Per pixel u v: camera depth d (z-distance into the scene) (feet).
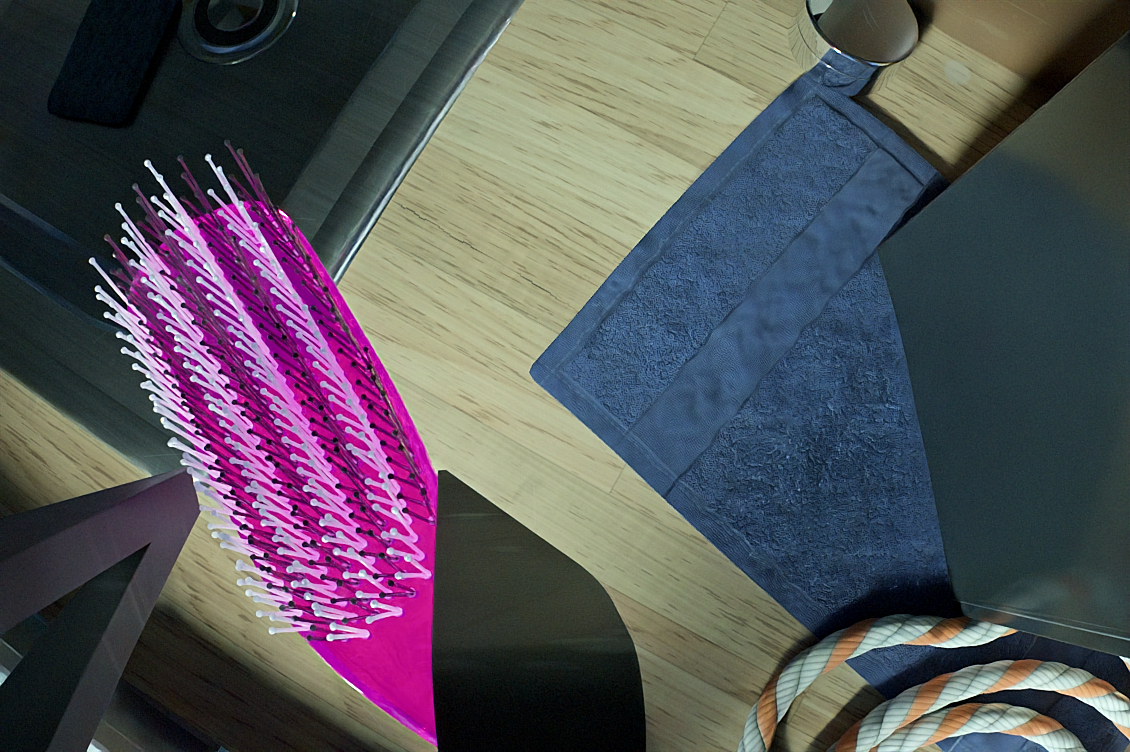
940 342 0.843
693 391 0.939
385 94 0.992
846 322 0.947
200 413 0.502
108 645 0.378
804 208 0.965
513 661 0.237
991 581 0.803
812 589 0.910
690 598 0.924
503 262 0.973
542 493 0.940
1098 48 0.849
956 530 0.871
